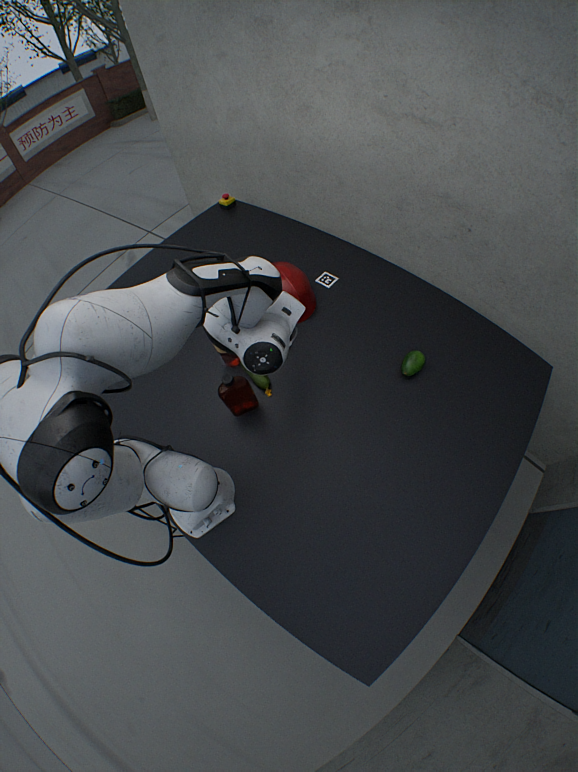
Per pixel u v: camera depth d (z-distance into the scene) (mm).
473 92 473
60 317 216
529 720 351
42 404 201
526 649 661
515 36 234
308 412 919
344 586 698
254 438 900
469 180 733
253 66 764
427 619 626
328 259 1193
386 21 400
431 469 806
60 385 220
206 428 927
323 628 651
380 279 1122
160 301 316
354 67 608
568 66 205
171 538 437
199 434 921
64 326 216
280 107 908
